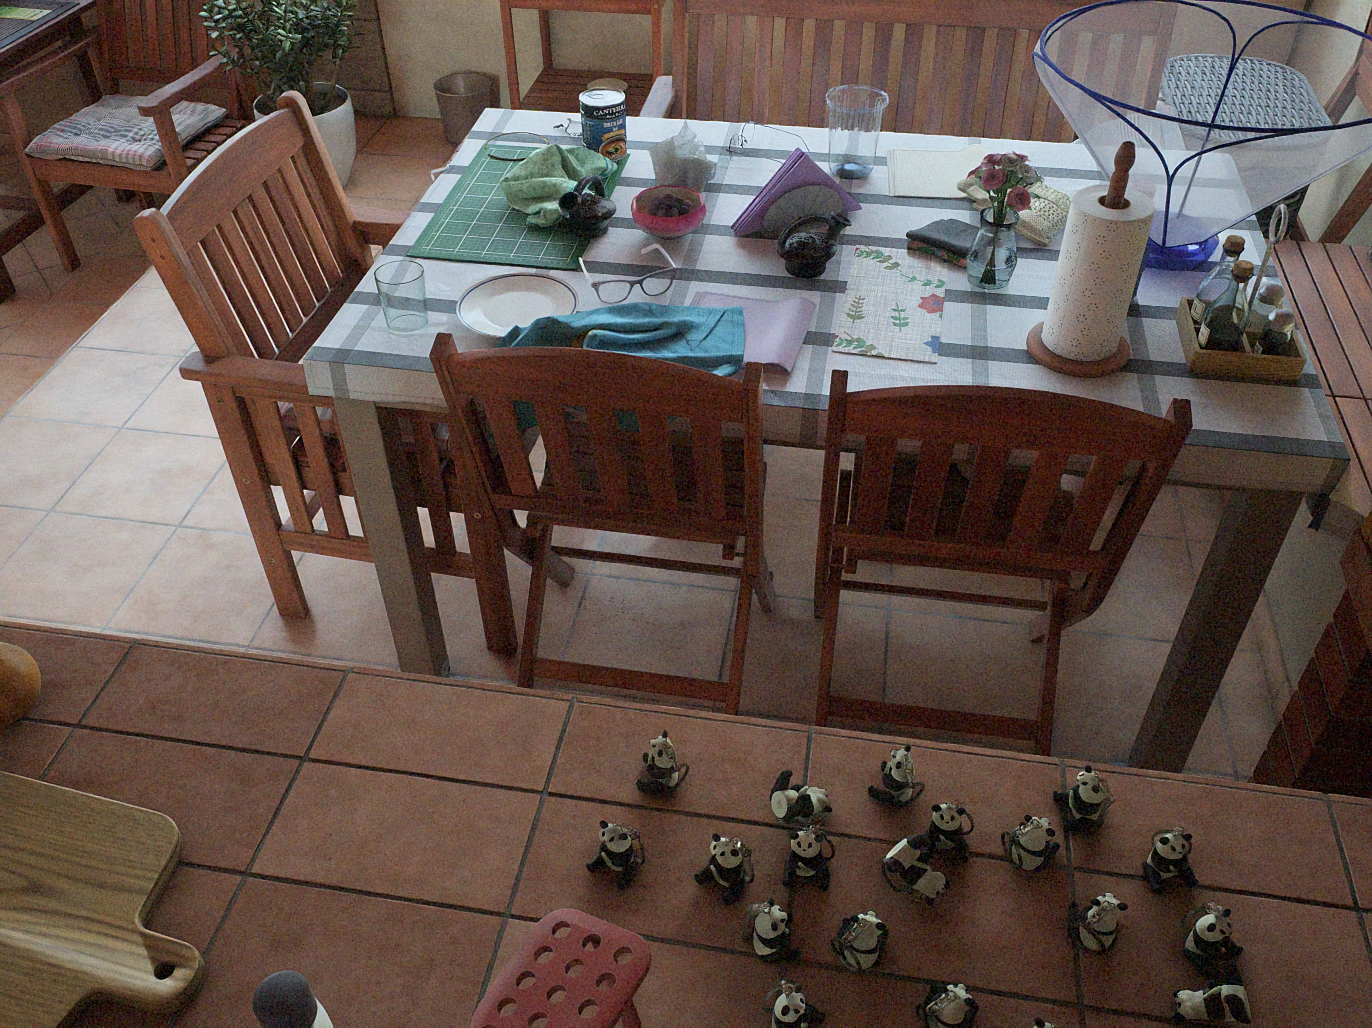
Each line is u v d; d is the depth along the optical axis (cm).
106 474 284.0
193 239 201.4
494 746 96.4
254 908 85.8
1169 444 153.9
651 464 178.0
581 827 90.6
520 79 421.9
